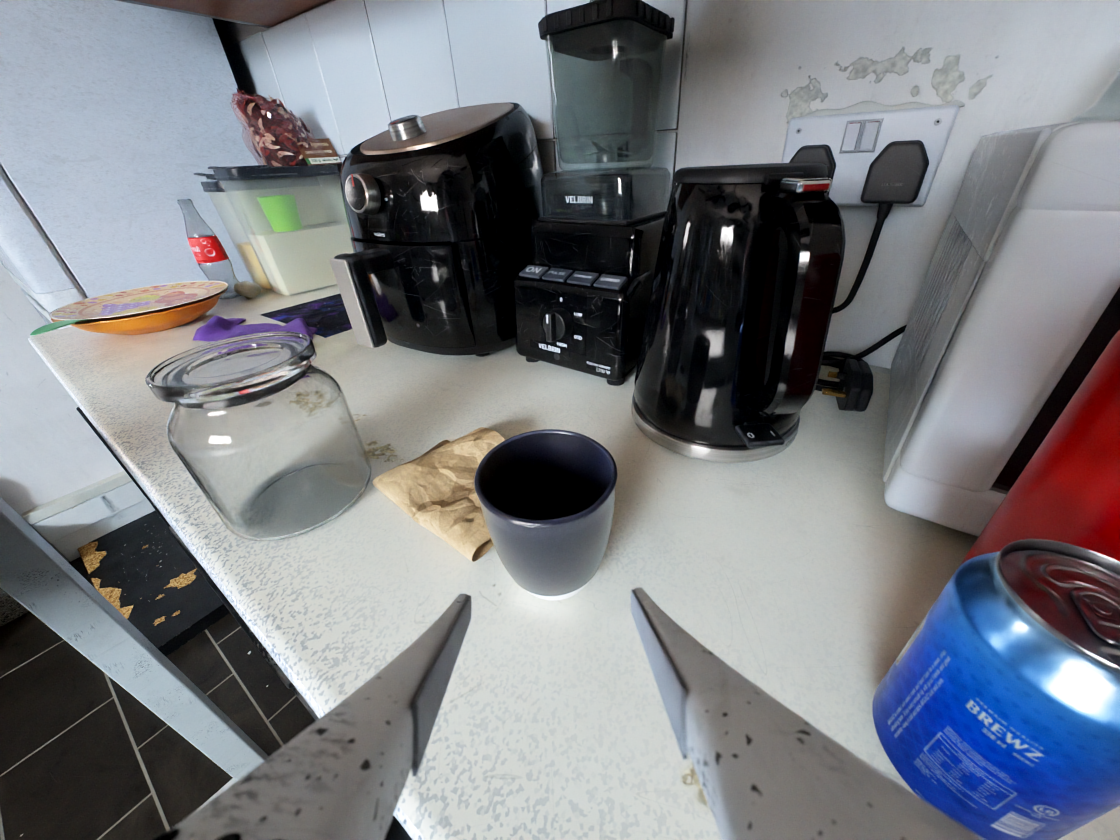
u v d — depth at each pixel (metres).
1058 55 0.353
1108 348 0.178
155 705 0.585
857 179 0.437
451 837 0.178
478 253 0.529
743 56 0.472
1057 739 0.128
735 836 0.065
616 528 0.323
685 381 0.360
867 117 0.412
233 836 0.055
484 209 0.513
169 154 0.918
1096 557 0.149
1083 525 0.184
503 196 0.527
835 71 0.435
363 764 0.069
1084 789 0.132
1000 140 0.301
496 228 0.532
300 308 0.868
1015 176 0.233
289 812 0.059
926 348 0.331
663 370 0.374
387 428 0.459
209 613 1.208
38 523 1.347
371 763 0.070
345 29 0.781
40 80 0.760
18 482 1.309
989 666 0.139
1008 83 0.374
